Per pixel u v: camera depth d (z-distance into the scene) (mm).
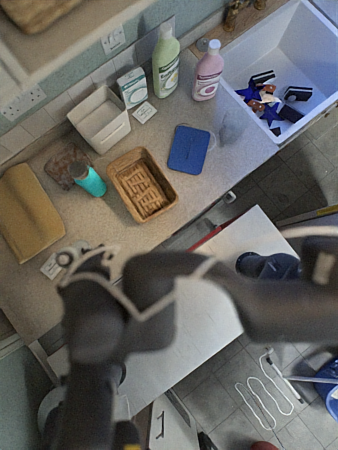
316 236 332
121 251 880
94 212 899
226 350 1692
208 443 1544
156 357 911
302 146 1875
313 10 1010
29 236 870
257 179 1845
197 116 943
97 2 373
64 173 911
